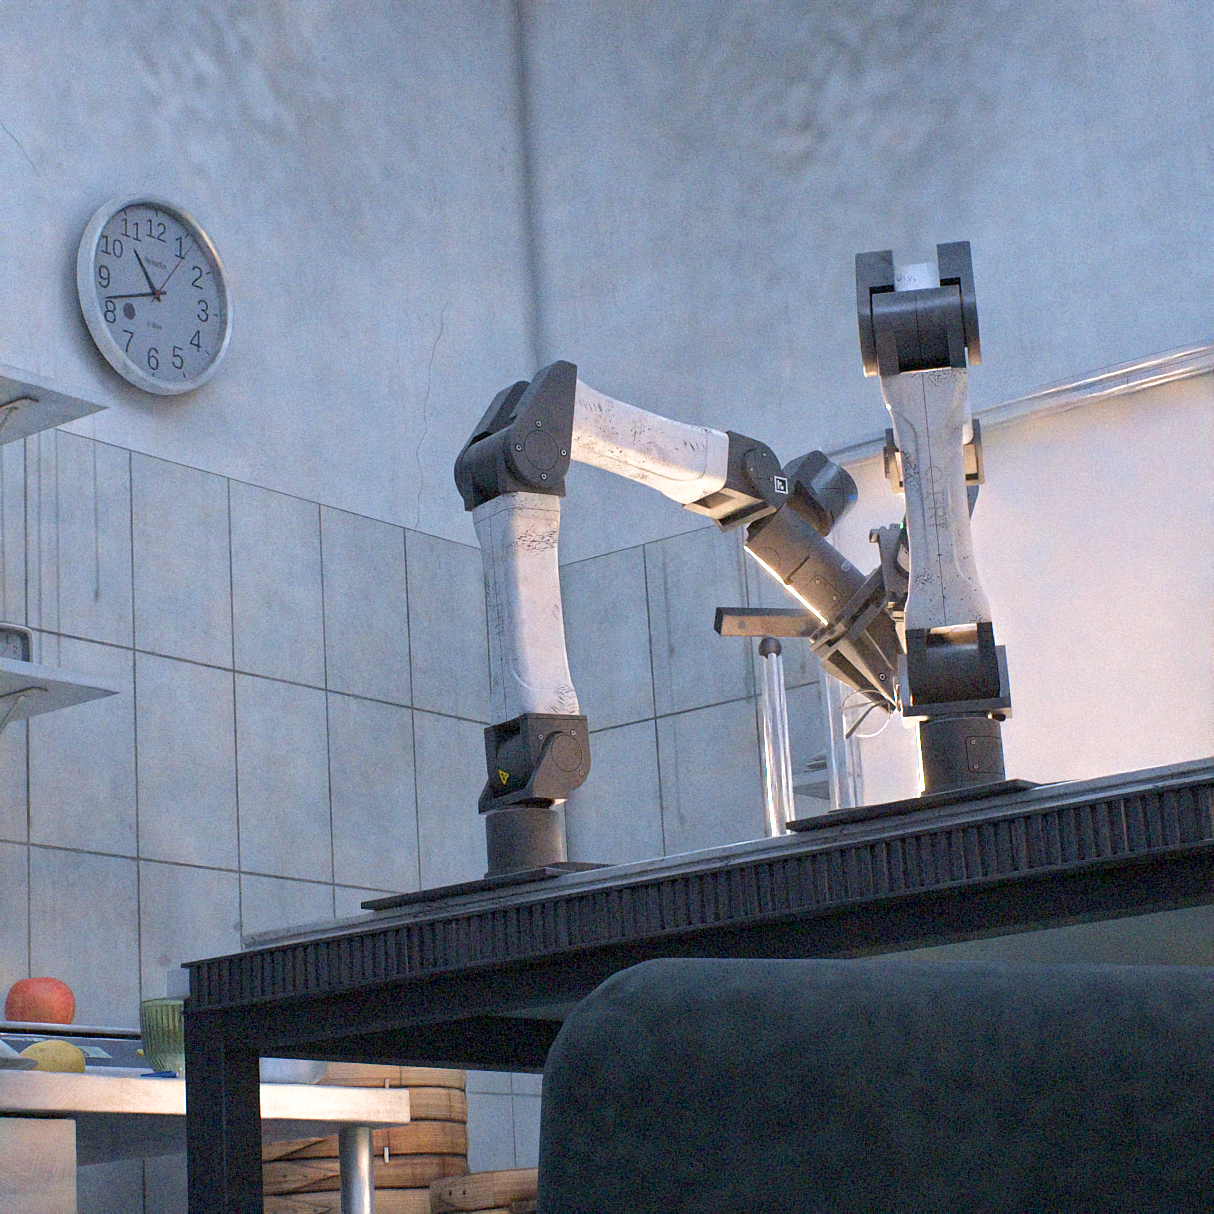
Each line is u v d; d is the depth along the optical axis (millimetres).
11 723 3781
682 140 4809
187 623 4090
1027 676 3279
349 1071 3523
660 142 4839
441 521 4614
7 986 3681
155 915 3919
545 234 4966
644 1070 644
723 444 2551
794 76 4684
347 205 4589
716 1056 642
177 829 3988
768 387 4607
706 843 4527
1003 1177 624
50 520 3915
